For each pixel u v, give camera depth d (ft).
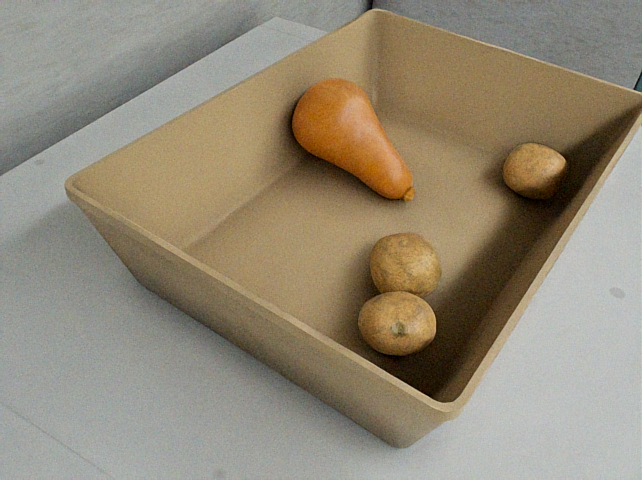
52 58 1.826
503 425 1.204
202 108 1.456
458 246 1.561
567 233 1.186
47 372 1.237
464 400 0.896
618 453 1.173
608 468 1.149
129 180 1.337
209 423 1.173
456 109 1.909
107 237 1.276
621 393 1.274
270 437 1.158
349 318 1.366
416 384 1.247
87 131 1.874
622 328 1.406
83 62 1.933
